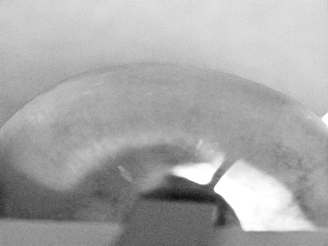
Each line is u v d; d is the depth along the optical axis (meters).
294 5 0.135
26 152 0.092
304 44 0.137
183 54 0.138
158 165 0.090
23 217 0.090
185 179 0.092
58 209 0.089
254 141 0.090
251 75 0.139
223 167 0.089
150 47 0.138
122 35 0.138
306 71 0.139
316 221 0.092
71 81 0.102
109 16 0.137
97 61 0.139
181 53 0.138
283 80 0.139
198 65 0.139
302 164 0.091
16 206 0.091
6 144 0.096
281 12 0.136
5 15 0.138
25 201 0.090
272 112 0.094
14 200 0.091
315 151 0.093
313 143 0.094
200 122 0.090
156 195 0.094
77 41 0.138
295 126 0.094
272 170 0.090
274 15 0.136
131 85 0.094
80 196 0.088
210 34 0.137
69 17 0.137
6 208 0.092
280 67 0.139
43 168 0.090
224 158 0.089
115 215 0.090
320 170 0.092
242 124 0.091
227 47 0.138
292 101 0.101
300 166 0.091
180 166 0.090
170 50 0.138
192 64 0.139
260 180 0.089
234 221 0.093
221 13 0.136
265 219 0.091
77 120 0.091
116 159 0.089
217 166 0.089
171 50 0.138
